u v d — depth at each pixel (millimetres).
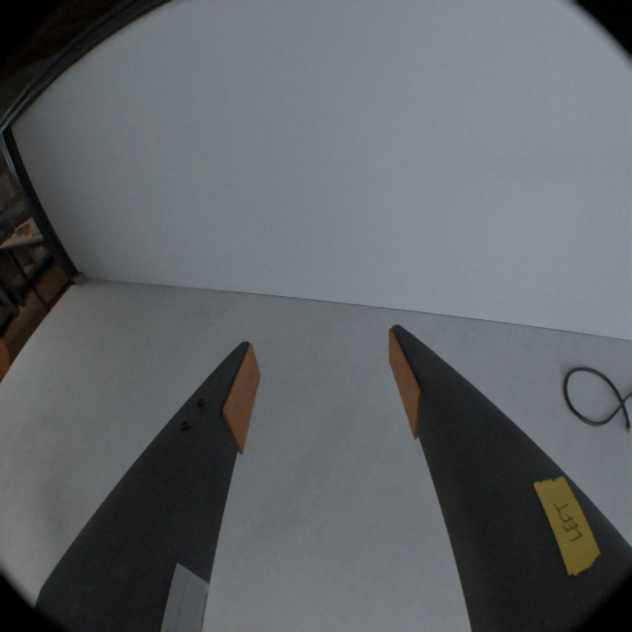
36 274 2782
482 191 382
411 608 244
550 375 450
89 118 409
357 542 325
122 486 57
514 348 505
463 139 336
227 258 627
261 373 536
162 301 712
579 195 317
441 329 561
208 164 465
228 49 304
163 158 469
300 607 263
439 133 341
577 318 477
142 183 521
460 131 329
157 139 439
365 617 244
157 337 626
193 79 346
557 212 354
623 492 253
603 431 345
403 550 308
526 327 535
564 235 375
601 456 316
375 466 400
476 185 379
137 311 698
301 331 596
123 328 660
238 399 100
